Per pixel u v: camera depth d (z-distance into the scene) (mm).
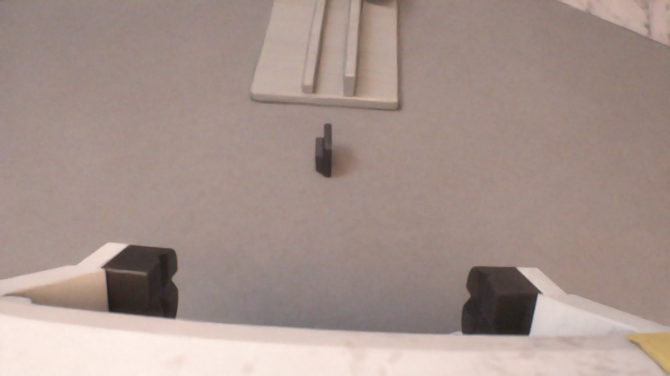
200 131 358
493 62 413
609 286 293
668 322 279
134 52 410
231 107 373
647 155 358
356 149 352
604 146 362
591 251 308
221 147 350
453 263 301
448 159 349
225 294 286
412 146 355
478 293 96
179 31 427
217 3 453
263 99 373
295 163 343
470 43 427
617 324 71
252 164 342
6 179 329
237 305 282
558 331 81
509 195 332
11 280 71
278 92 368
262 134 358
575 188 338
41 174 332
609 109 386
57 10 449
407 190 333
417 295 289
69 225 309
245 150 349
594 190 337
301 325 276
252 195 327
